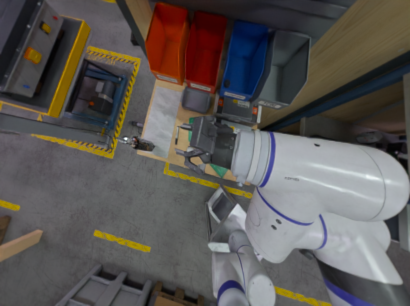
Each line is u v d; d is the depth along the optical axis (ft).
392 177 0.330
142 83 5.751
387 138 2.268
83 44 3.568
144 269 4.636
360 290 0.490
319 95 1.915
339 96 1.760
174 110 2.429
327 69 1.485
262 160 0.482
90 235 4.815
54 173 5.167
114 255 4.709
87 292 3.819
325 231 0.549
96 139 4.841
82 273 4.626
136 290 4.134
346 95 1.670
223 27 1.290
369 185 0.345
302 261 4.652
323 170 0.393
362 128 2.298
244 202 4.968
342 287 0.535
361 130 2.293
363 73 1.417
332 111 2.194
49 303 4.490
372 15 0.971
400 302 0.434
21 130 2.846
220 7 1.163
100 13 6.334
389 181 0.330
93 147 5.317
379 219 0.358
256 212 0.672
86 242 4.779
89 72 5.700
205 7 1.195
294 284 4.544
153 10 1.227
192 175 5.131
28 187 5.089
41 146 5.337
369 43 1.142
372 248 0.515
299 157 0.428
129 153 5.276
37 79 2.952
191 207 4.949
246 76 1.556
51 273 4.630
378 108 1.851
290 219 0.501
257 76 1.242
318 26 1.106
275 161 0.458
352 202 0.370
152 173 5.150
